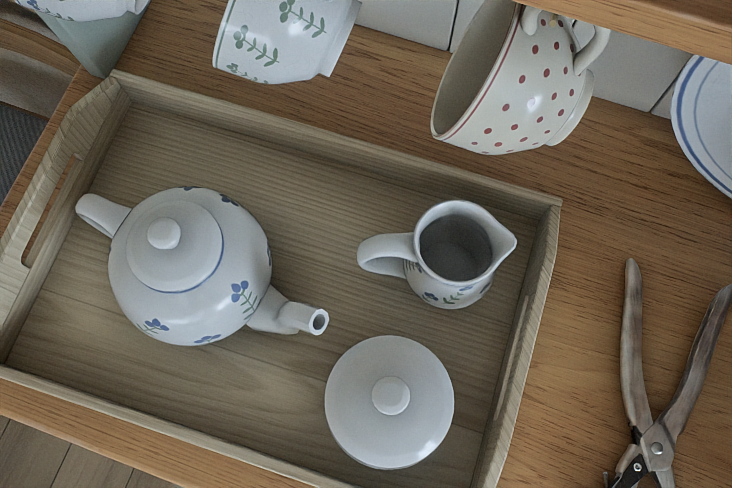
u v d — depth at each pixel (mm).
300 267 568
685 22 254
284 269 567
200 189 499
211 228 466
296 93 628
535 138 354
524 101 332
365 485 514
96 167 592
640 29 265
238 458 484
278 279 565
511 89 328
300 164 598
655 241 581
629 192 595
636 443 527
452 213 507
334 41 370
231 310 480
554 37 330
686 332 556
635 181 598
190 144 604
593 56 328
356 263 569
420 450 453
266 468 482
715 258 576
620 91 604
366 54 641
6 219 590
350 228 579
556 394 541
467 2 567
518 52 323
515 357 488
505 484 520
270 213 583
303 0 347
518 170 602
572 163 604
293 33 352
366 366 466
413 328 551
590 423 534
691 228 584
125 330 552
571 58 337
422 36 631
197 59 640
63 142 533
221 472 524
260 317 507
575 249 579
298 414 530
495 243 498
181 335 481
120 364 543
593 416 536
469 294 504
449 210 502
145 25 652
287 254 572
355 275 566
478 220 503
